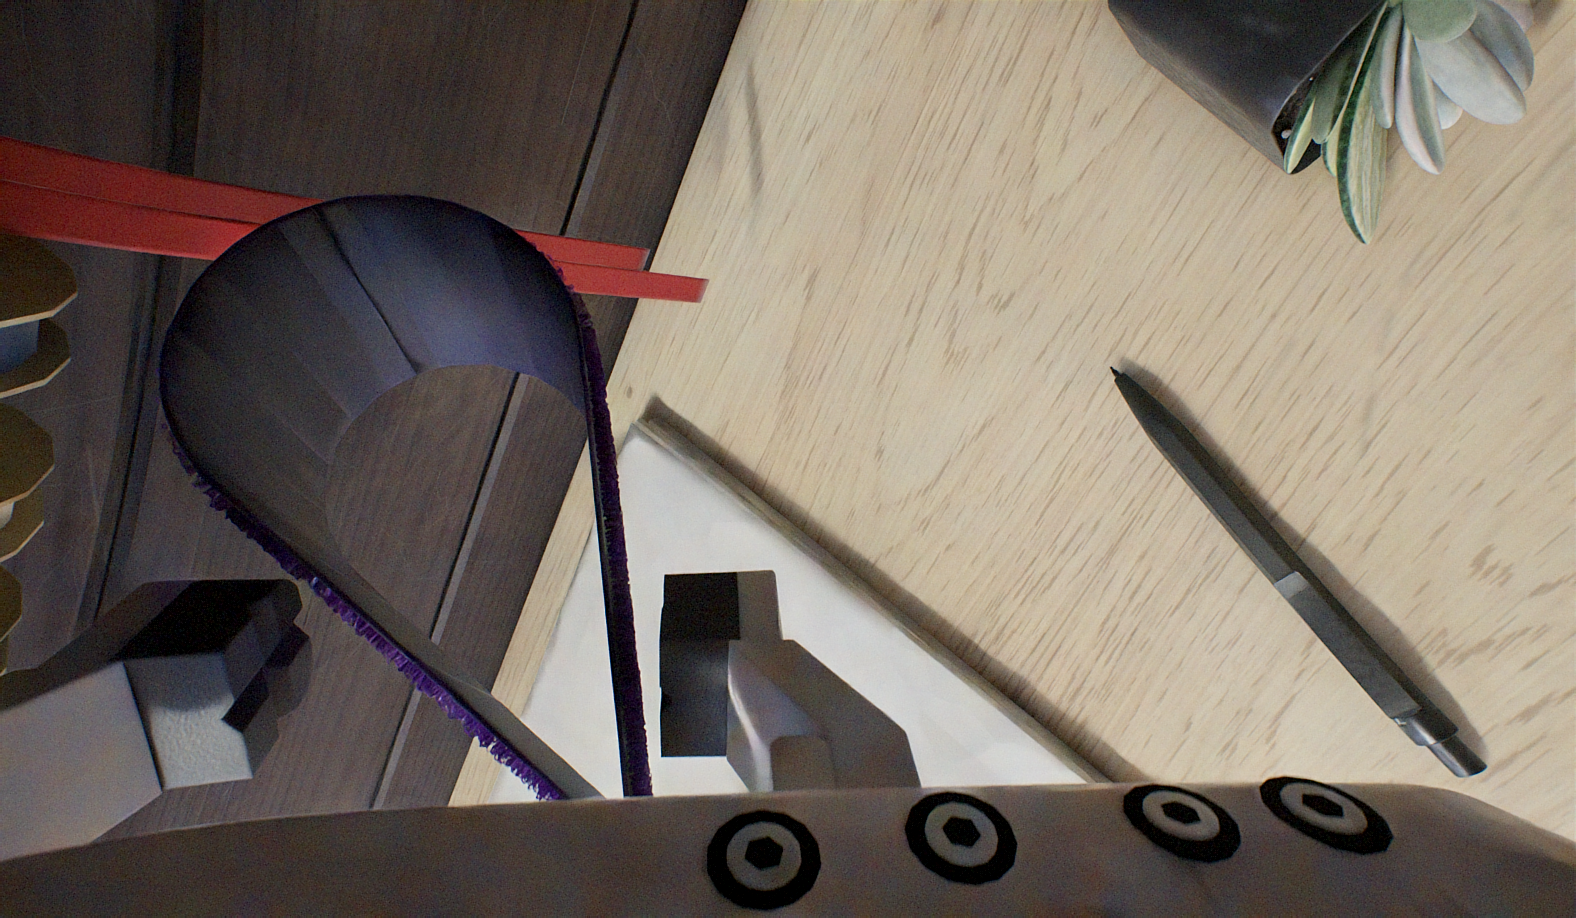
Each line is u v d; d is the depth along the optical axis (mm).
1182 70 236
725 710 108
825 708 92
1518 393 240
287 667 112
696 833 67
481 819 68
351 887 62
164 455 297
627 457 407
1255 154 266
